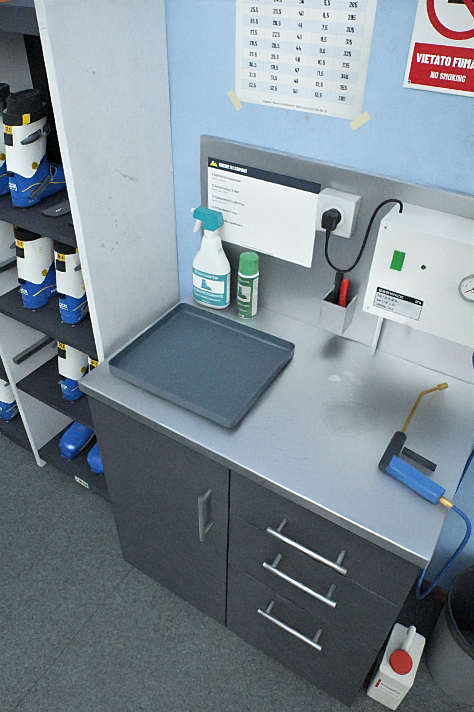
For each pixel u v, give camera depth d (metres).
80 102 1.040
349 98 1.037
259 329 1.359
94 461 1.945
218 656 1.580
